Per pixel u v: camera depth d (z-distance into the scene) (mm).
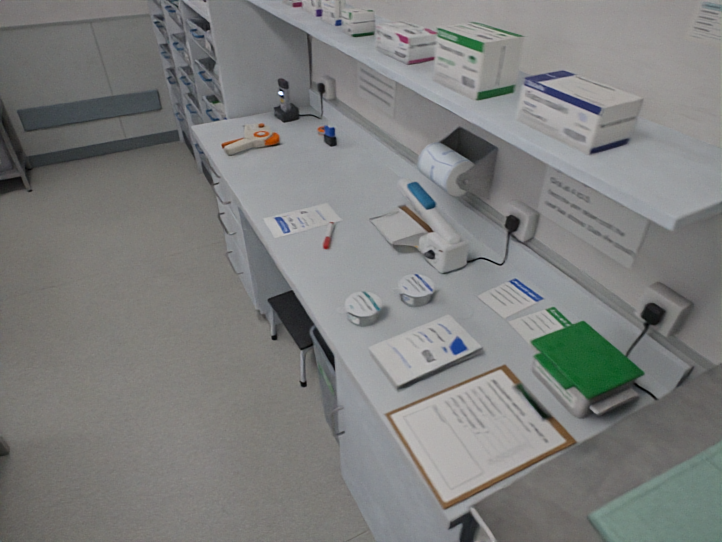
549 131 936
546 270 1354
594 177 815
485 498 725
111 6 3650
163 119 4243
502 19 1277
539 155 908
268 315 2548
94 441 2034
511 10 1243
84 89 3854
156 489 1873
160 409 2157
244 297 2739
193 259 3015
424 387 1124
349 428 1519
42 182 3787
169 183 3775
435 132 1684
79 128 3983
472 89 1090
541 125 948
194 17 2706
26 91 3688
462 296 1372
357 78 2072
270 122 2364
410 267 1475
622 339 1190
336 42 1503
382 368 1151
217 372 2320
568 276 1329
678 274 1047
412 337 1200
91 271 2921
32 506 1822
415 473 974
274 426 2090
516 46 1065
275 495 1855
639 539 670
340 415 1572
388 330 1267
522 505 717
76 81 3801
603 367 1046
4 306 2680
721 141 899
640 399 1099
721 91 876
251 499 1843
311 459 1971
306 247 1555
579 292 1270
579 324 1147
